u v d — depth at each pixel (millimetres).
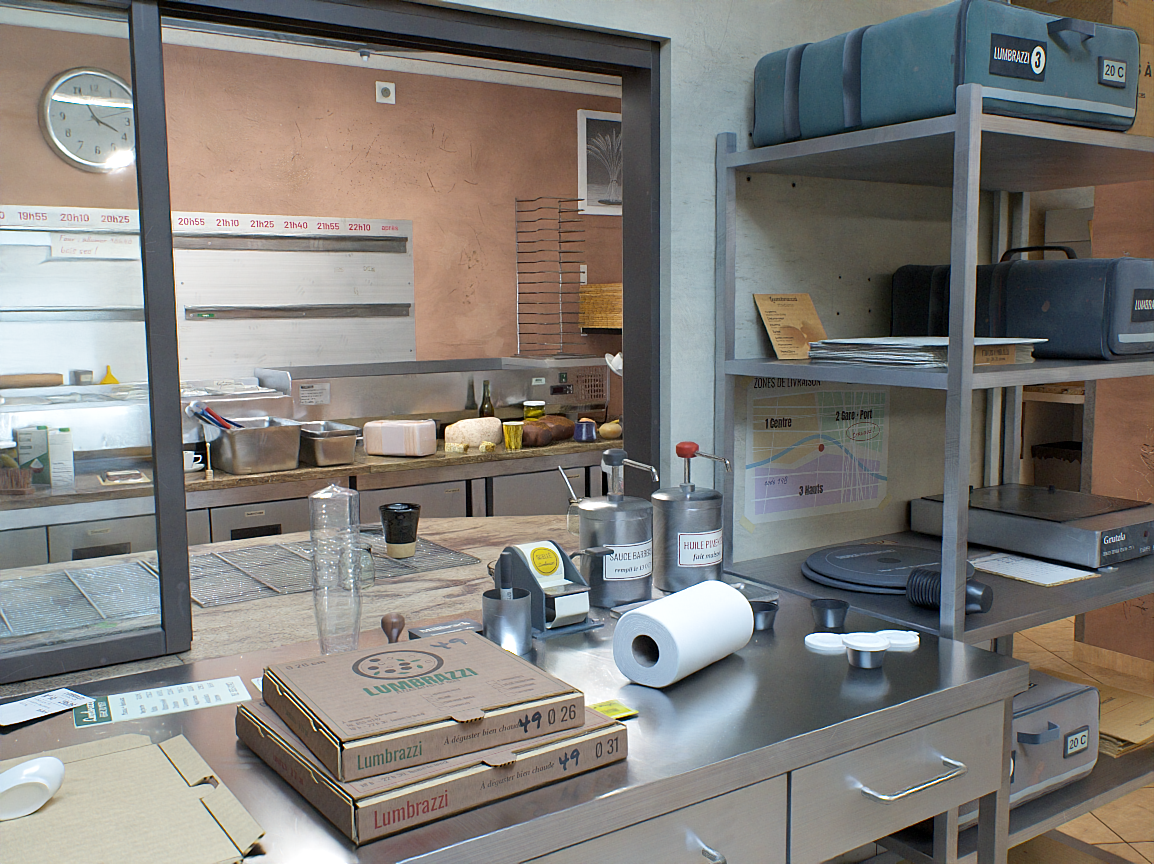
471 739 1154
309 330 4355
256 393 3827
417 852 1030
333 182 4357
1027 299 2027
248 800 1142
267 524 3509
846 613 1739
